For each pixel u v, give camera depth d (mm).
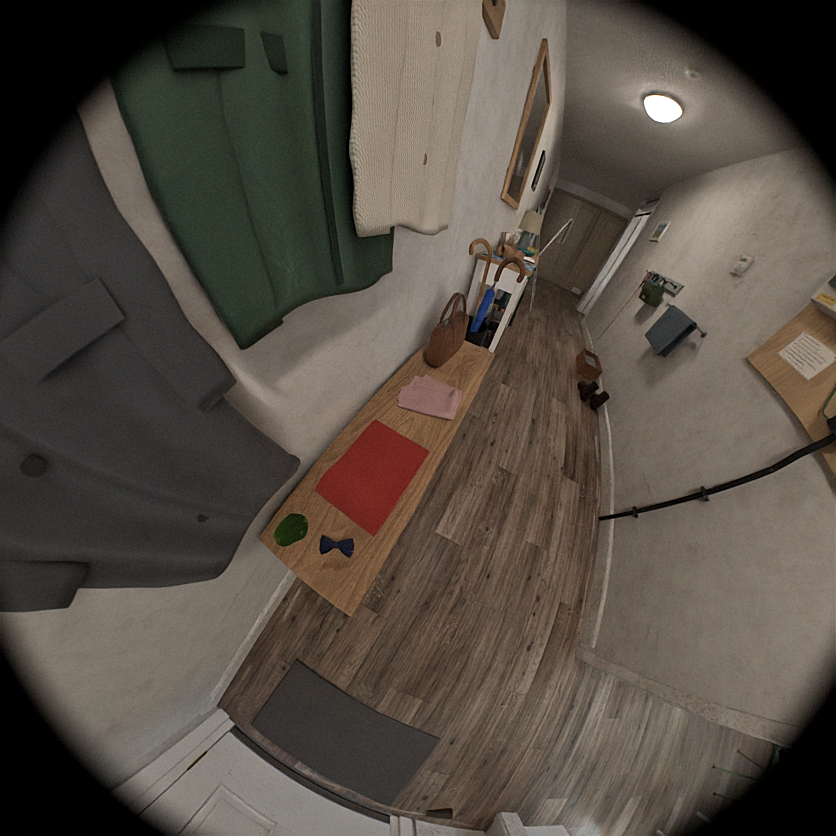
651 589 464
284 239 146
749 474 261
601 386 1550
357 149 109
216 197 69
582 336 2323
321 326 331
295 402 365
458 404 652
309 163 107
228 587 323
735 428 357
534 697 465
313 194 137
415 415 619
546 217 2865
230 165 59
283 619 563
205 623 254
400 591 709
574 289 3745
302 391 370
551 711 415
